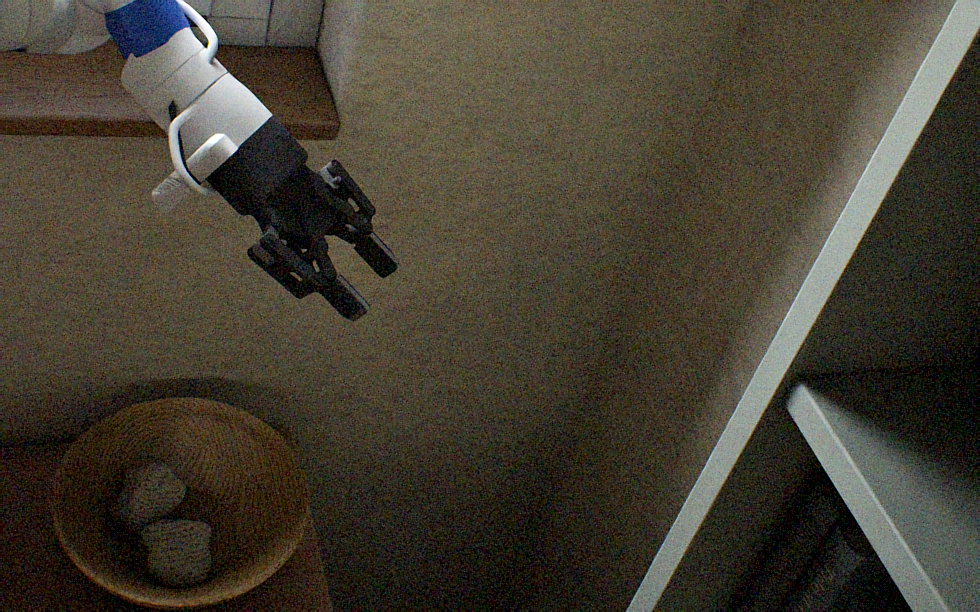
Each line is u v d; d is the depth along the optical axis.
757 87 1.185
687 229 1.303
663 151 1.299
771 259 1.161
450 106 1.174
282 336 1.309
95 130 1.038
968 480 0.642
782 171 1.146
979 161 0.603
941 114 0.572
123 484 1.236
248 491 1.261
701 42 1.215
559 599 1.591
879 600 0.741
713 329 1.254
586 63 1.189
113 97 1.058
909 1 0.988
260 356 1.319
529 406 1.519
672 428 1.328
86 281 1.180
